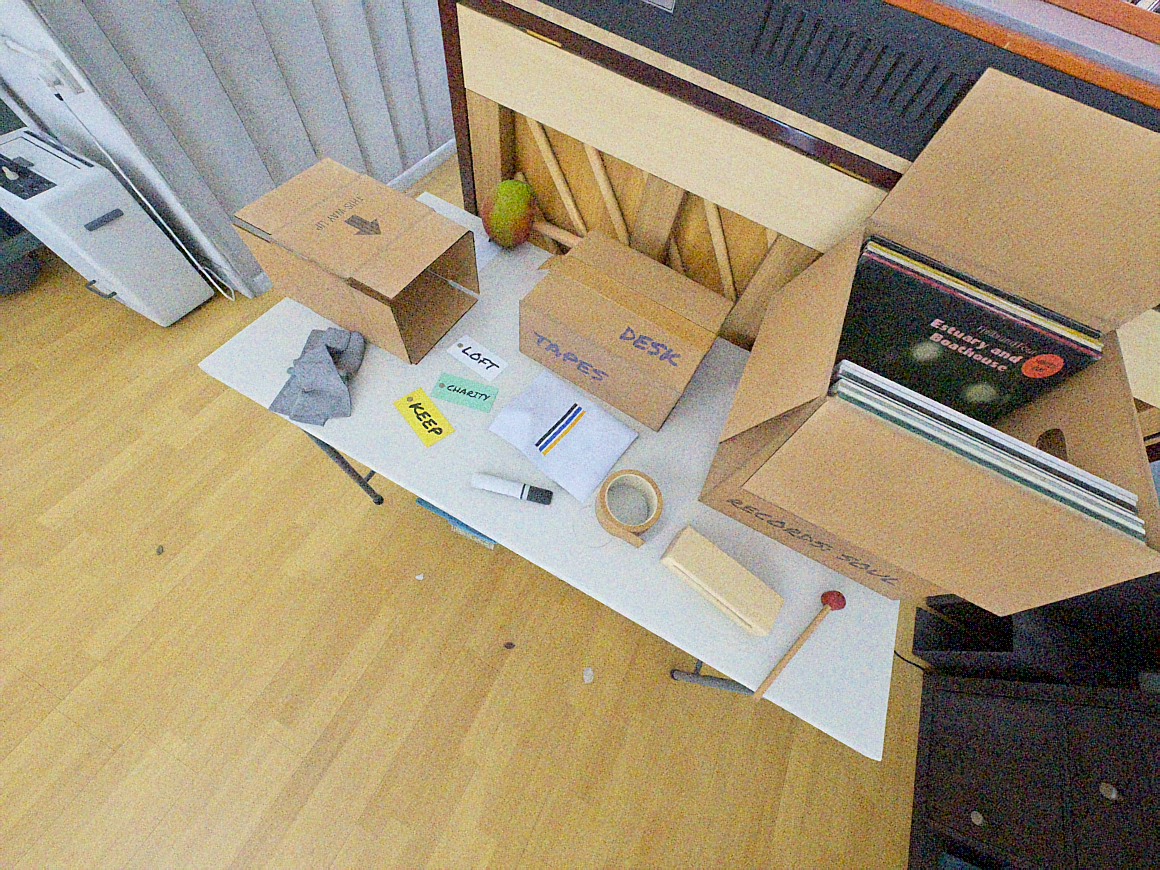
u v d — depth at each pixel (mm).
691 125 639
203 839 941
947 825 1072
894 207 536
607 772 1104
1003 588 467
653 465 713
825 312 505
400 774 1041
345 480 1348
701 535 618
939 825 1088
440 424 687
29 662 1034
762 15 498
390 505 1334
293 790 999
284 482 1318
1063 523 391
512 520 635
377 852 973
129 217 1249
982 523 425
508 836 1019
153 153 1148
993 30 429
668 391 639
